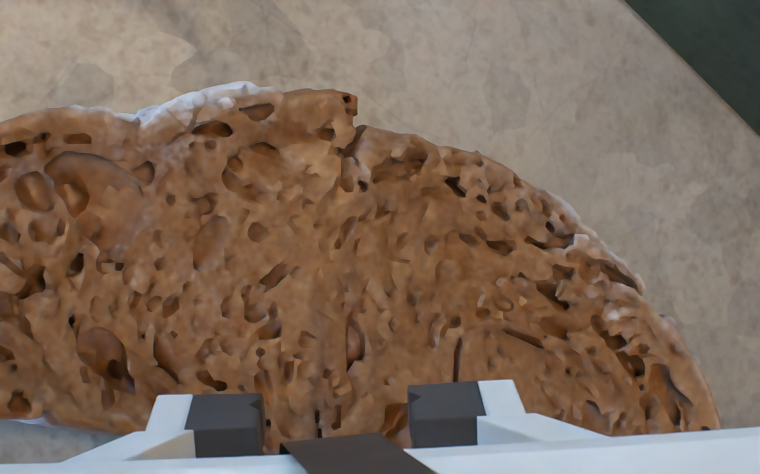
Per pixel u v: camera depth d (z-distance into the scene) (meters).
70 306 0.246
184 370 0.256
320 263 0.269
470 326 0.285
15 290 0.241
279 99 0.265
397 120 0.296
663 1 0.514
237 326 0.261
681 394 0.307
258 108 0.266
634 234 0.322
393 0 0.297
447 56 0.303
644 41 0.328
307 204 0.270
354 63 0.292
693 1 0.505
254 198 0.265
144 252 0.253
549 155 0.313
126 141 0.250
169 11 0.274
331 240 0.271
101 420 0.245
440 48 0.302
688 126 0.332
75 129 0.246
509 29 0.311
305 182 0.269
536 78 0.313
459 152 0.286
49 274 0.244
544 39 0.315
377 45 0.295
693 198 0.331
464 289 0.285
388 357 0.275
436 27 0.302
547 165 0.312
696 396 0.307
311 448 0.148
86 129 0.246
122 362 0.253
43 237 0.244
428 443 0.187
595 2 0.322
